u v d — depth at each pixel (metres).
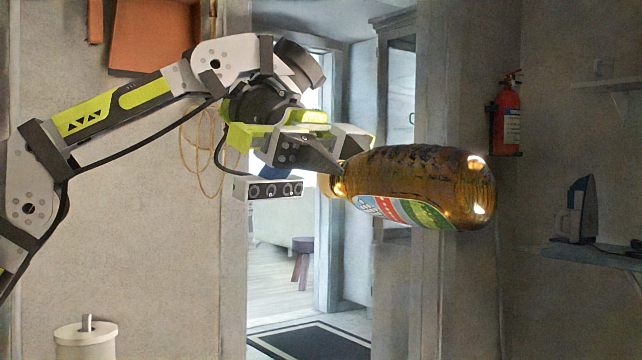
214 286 1.562
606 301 2.148
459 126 2.212
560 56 2.303
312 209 6.147
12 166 0.539
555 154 2.322
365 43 4.025
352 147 0.567
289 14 3.852
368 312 4.015
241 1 1.569
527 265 2.429
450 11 2.132
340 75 4.137
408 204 0.440
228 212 1.566
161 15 1.400
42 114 1.274
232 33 1.554
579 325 2.237
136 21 1.360
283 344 3.394
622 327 2.099
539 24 2.382
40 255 1.282
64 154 0.606
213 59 0.593
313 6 3.978
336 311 4.192
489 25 2.311
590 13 2.200
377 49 2.644
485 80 2.307
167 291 1.476
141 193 1.424
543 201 2.367
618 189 2.111
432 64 2.180
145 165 1.428
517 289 2.470
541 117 2.374
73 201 1.322
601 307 2.164
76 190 1.326
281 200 6.666
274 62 0.606
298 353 3.237
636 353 2.058
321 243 4.205
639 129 2.049
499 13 2.352
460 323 2.259
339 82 4.134
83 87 1.328
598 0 2.173
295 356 3.186
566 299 2.282
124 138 1.392
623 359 2.096
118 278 1.395
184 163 1.438
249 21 1.602
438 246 2.156
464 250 2.259
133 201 1.411
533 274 2.406
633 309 2.066
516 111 2.239
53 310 1.303
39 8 1.263
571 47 2.264
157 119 1.443
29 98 1.257
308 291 4.864
